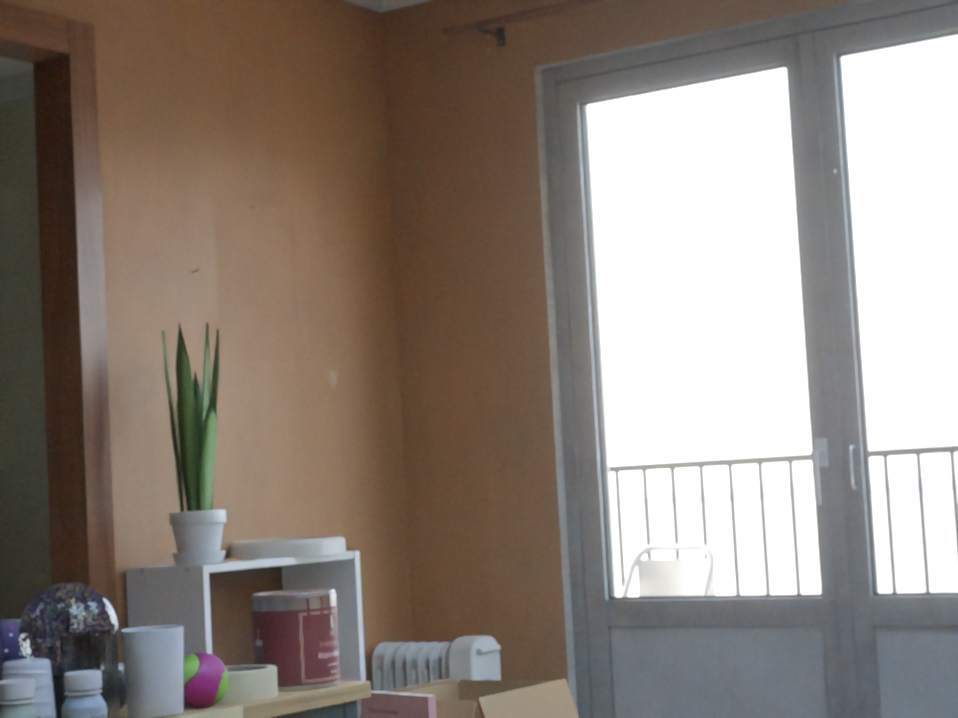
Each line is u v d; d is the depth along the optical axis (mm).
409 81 5085
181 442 4095
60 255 4103
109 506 4089
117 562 4111
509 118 4892
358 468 4880
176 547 4093
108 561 4072
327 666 2310
